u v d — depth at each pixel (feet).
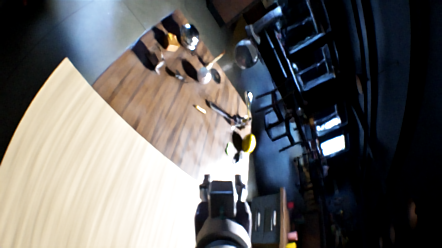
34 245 0.208
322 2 11.990
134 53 1.152
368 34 7.829
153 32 1.390
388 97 7.863
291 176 12.805
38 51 1.390
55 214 0.400
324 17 12.933
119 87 0.978
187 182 1.240
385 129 9.548
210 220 0.378
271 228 4.529
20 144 0.283
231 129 2.109
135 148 0.951
